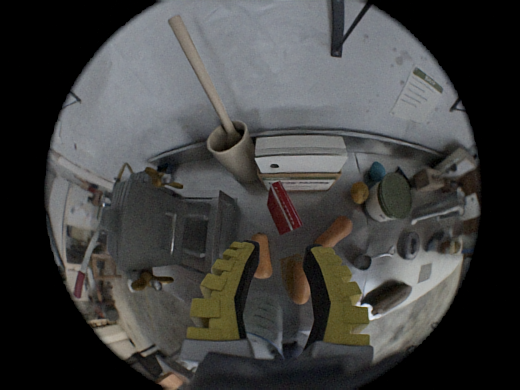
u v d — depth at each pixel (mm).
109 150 388
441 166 193
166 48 99
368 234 299
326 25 71
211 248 291
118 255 112
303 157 223
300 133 357
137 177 208
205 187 470
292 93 257
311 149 222
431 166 265
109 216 118
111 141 327
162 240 220
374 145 330
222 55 157
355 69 146
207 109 310
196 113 319
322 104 273
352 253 295
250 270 68
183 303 1084
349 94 218
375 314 162
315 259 69
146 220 185
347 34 62
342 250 306
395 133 273
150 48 78
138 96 191
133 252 141
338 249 311
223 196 359
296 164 250
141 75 134
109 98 131
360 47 89
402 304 153
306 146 223
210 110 315
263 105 304
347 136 328
